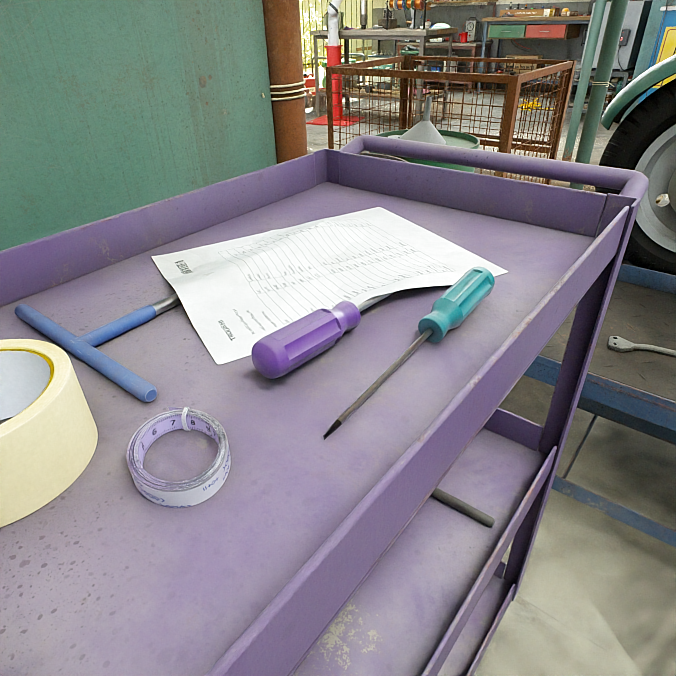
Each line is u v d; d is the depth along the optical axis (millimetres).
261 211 615
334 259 489
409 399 312
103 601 209
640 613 913
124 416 306
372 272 463
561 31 5431
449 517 606
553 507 1110
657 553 1012
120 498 254
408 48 6089
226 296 423
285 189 651
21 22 450
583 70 3064
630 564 993
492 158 615
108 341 377
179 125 604
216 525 239
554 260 476
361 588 534
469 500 626
